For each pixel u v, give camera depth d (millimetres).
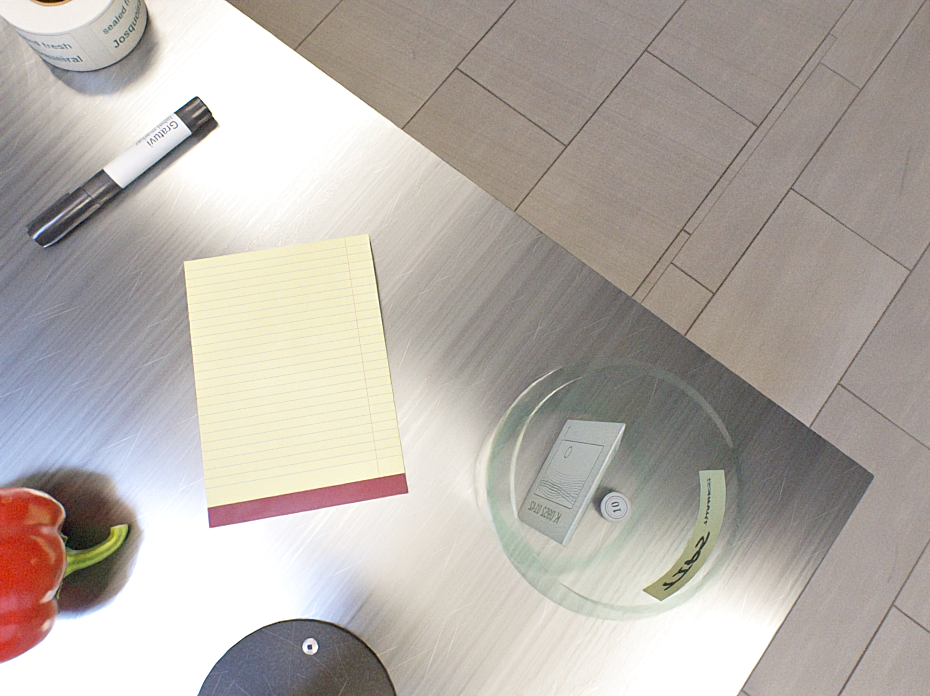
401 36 1483
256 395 395
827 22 1525
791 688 1232
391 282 417
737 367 1353
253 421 391
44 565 316
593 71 1480
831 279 1398
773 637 381
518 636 377
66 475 387
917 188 1447
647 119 1460
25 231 416
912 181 1450
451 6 1502
